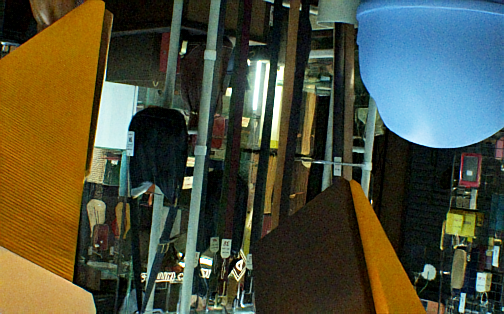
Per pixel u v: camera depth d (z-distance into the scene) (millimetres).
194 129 1956
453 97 1899
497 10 1868
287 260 131
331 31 2691
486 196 8704
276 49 2155
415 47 1898
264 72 4332
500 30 1881
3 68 83
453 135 1984
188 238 1938
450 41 1871
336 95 2267
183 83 2241
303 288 124
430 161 9287
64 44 94
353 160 9195
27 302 60
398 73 1931
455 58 1871
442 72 1882
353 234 122
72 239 74
